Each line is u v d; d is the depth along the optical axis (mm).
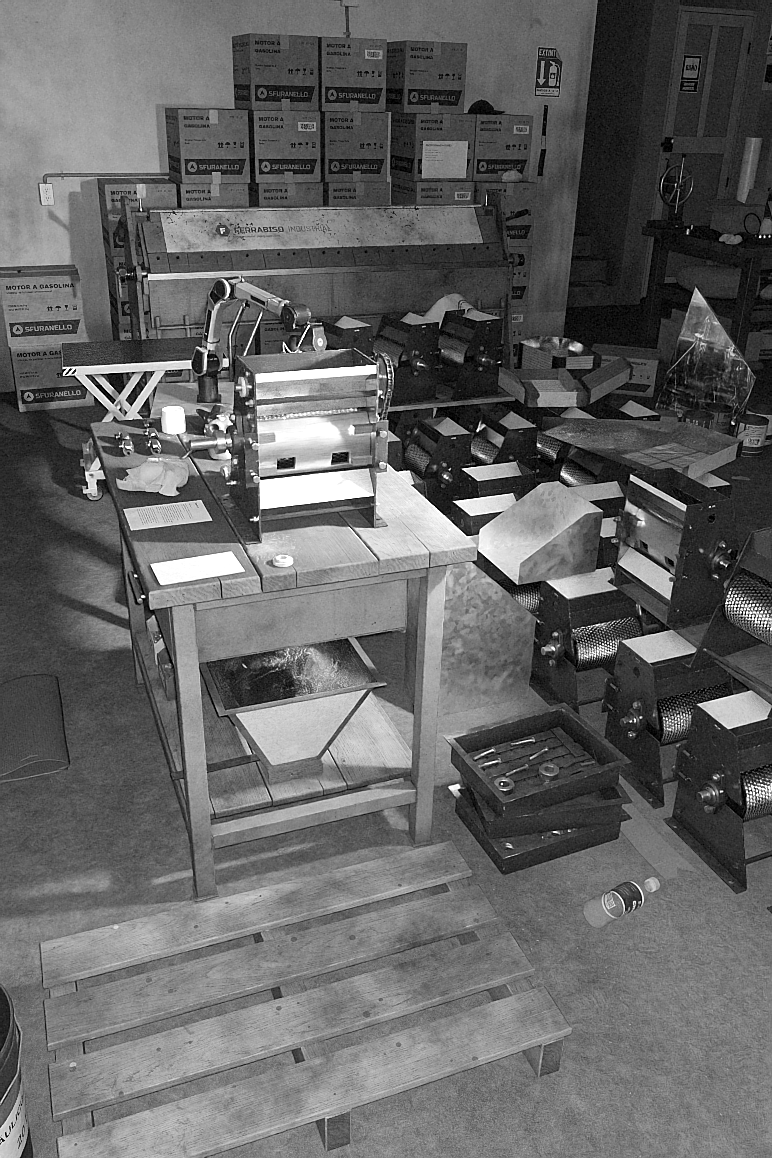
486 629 2902
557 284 7040
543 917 2259
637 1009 2034
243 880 2342
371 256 5294
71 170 5596
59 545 4018
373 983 1934
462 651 2903
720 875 2389
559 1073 1896
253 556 1998
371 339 4477
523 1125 1797
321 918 2241
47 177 5556
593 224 9219
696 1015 2024
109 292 5891
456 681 2945
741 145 8920
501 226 5618
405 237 5389
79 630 3396
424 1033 1833
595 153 9022
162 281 4901
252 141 5494
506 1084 1872
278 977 1941
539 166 6593
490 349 4708
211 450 2491
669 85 8486
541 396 4673
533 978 2101
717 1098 1854
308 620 2122
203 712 2623
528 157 6074
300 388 2009
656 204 8945
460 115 5806
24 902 2260
